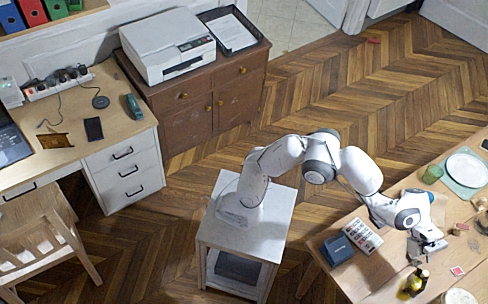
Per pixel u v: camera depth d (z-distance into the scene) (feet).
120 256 8.317
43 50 7.265
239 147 10.031
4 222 7.010
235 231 6.189
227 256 7.588
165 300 7.881
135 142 7.387
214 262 7.851
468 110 11.160
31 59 7.230
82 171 8.599
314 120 10.662
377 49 12.379
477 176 6.886
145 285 8.020
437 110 11.102
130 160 7.683
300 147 4.700
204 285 7.746
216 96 8.529
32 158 6.646
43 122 7.067
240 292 7.596
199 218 8.890
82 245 7.695
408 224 4.947
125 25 7.844
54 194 7.352
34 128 6.984
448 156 7.114
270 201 6.515
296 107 10.881
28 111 7.182
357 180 4.579
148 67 7.056
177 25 7.597
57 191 7.388
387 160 10.067
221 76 8.152
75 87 7.562
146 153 7.809
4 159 6.553
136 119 7.186
